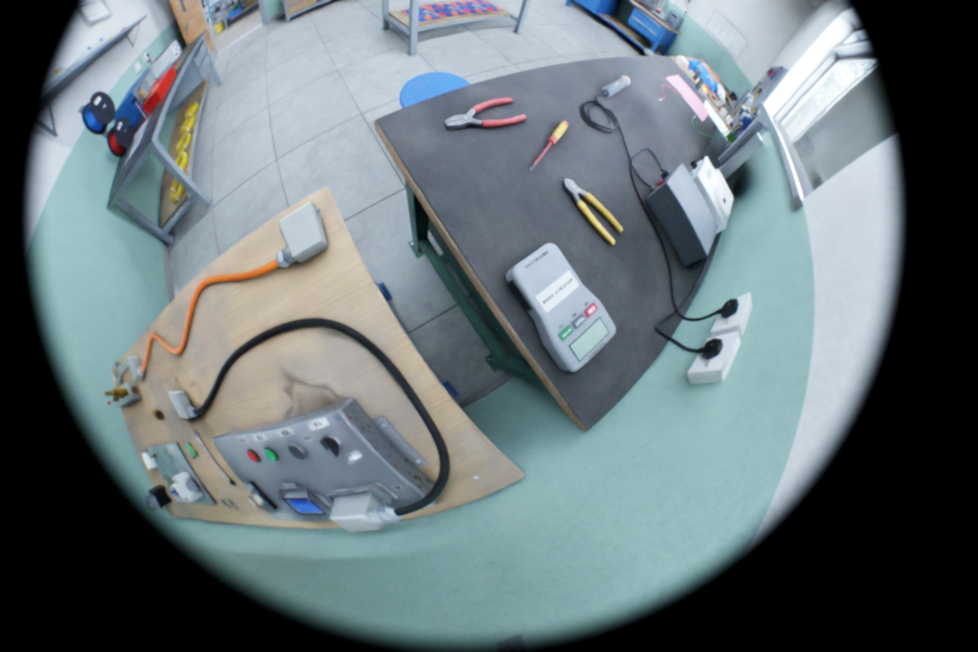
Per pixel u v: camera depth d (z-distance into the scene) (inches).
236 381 10.91
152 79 17.60
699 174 20.05
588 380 14.89
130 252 16.58
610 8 101.77
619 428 11.74
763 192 16.12
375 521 4.29
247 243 15.43
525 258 16.26
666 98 30.74
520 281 15.42
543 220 19.10
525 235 18.49
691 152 26.43
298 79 63.79
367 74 66.00
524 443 17.61
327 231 16.83
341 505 5.07
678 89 33.75
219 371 10.35
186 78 35.61
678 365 13.09
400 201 52.56
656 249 19.54
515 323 16.13
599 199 20.52
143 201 25.76
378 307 15.49
